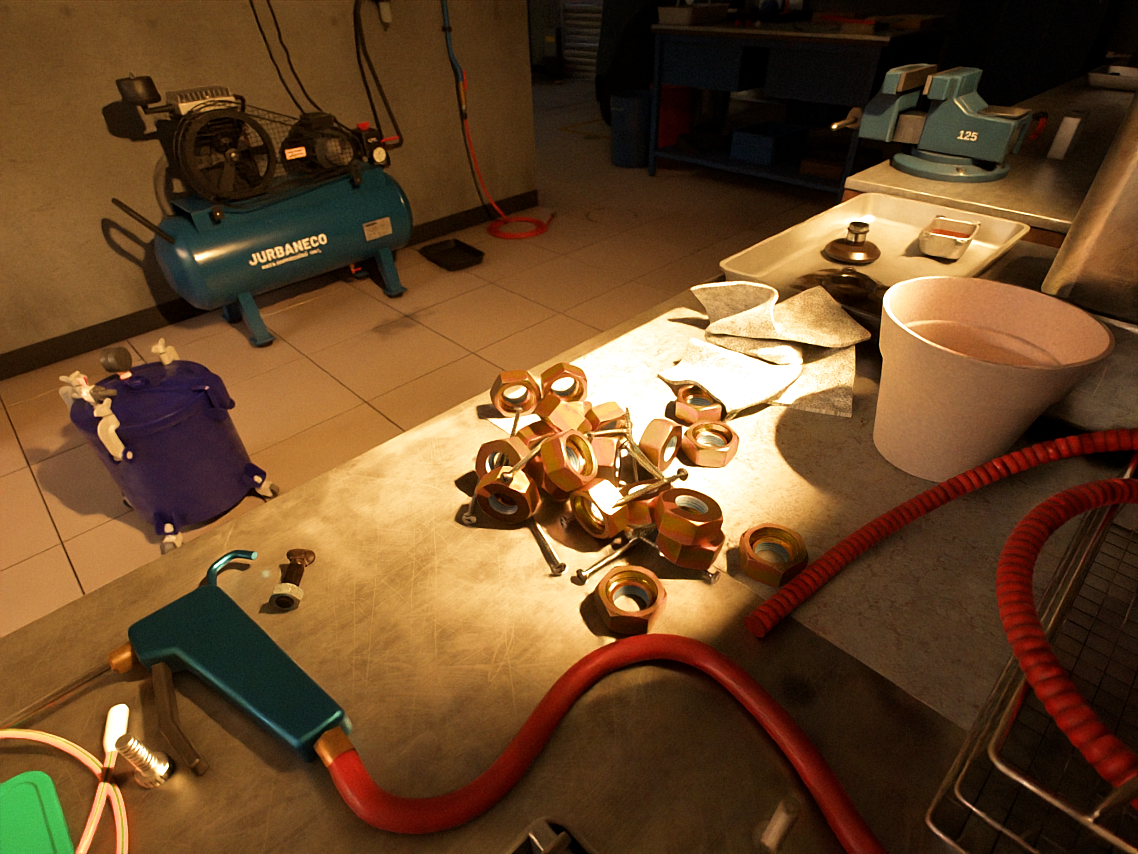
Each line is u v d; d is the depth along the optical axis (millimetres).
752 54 3348
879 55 2823
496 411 520
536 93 6813
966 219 783
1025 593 261
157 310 2513
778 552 387
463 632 351
